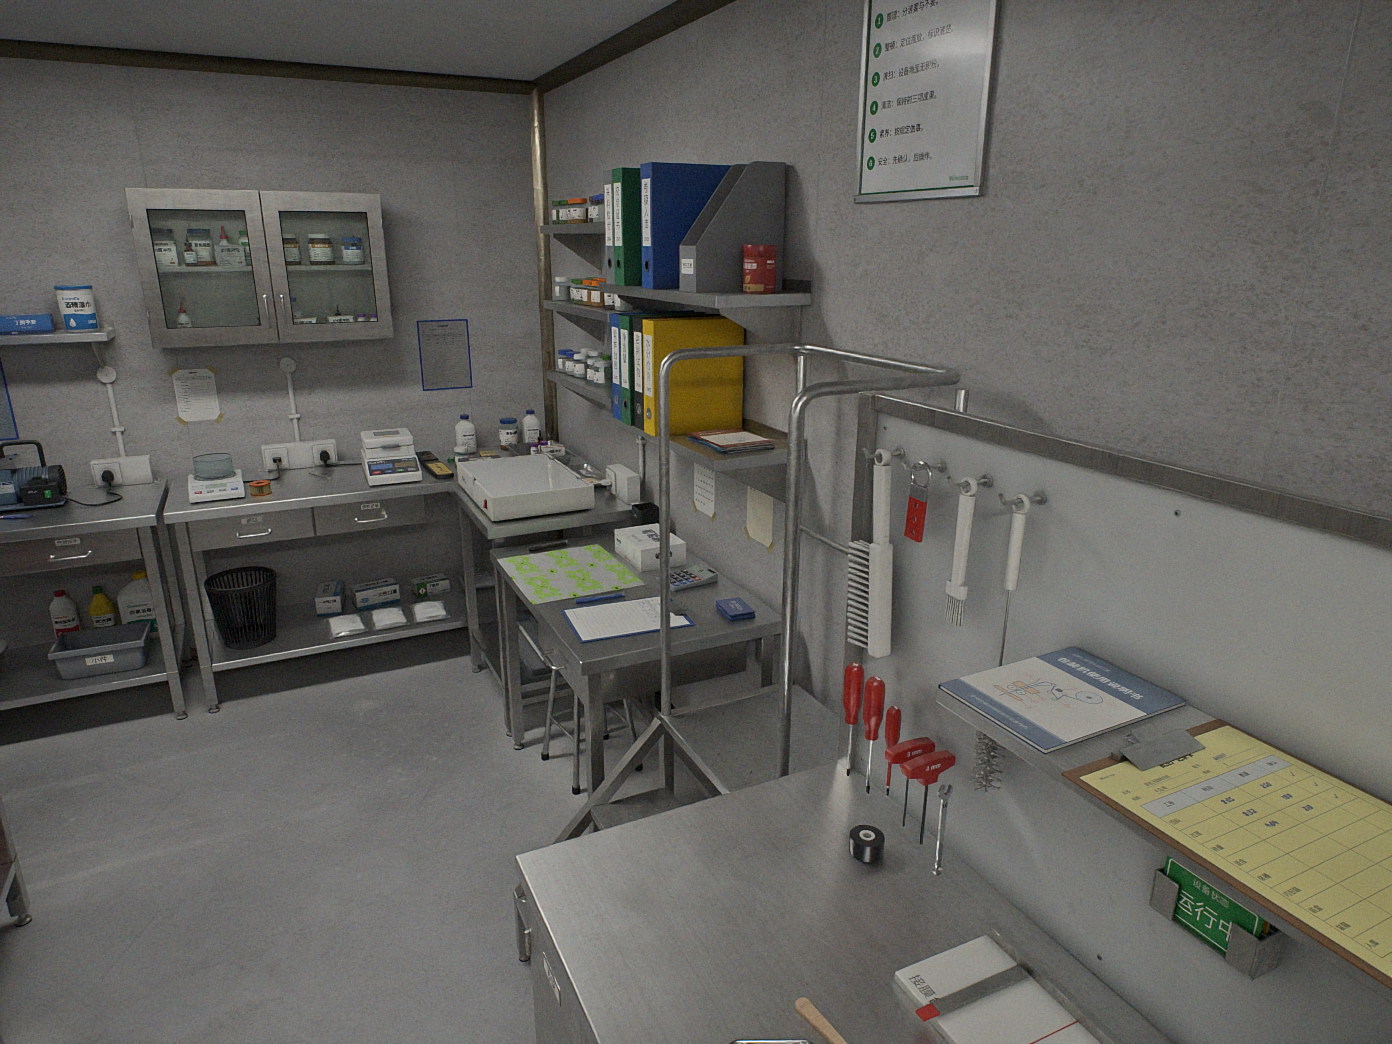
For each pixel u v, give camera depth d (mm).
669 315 2637
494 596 4004
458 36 2969
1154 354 1376
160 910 2400
